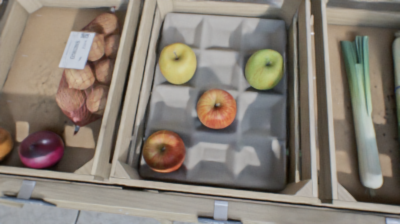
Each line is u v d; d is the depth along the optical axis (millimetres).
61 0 604
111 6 606
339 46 571
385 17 554
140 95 556
